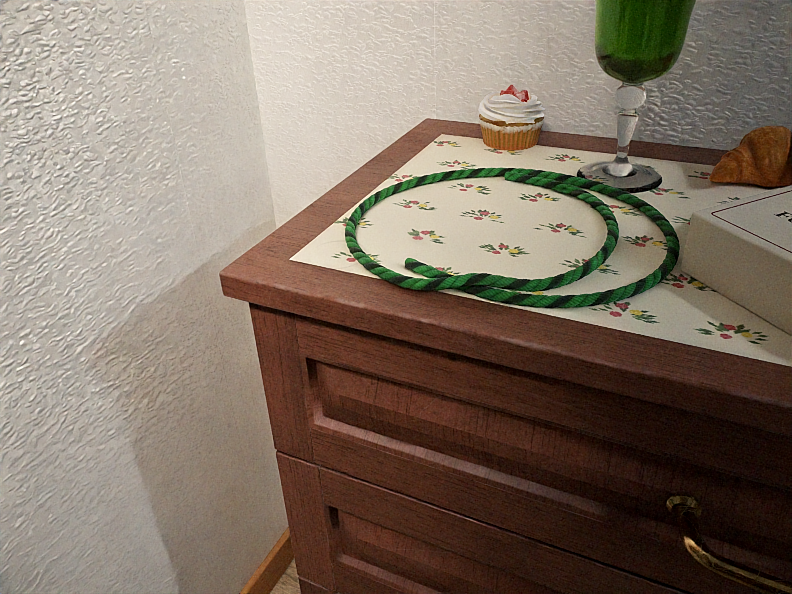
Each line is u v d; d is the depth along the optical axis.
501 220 0.546
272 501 1.150
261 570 1.142
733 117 0.661
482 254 0.498
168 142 0.766
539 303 0.430
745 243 0.411
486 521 0.517
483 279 0.440
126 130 0.709
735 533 0.426
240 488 1.050
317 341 0.500
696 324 0.413
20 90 0.593
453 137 0.720
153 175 0.756
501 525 0.512
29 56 0.595
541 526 0.493
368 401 0.510
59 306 0.676
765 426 0.362
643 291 0.442
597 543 0.477
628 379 0.385
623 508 0.461
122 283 0.746
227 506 1.027
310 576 0.673
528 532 0.502
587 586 0.503
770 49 0.620
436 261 0.492
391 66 0.792
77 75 0.642
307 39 0.822
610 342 0.401
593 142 0.692
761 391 0.359
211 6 0.785
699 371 0.375
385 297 0.453
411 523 0.559
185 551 0.952
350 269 0.487
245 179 0.907
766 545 0.422
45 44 0.606
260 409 1.057
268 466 1.114
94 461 0.761
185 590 0.971
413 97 0.799
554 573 0.512
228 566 1.063
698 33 0.639
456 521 0.533
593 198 0.556
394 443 0.527
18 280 0.629
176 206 0.798
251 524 1.102
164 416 0.854
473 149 0.687
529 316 0.428
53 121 0.629
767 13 0.608
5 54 0.575
